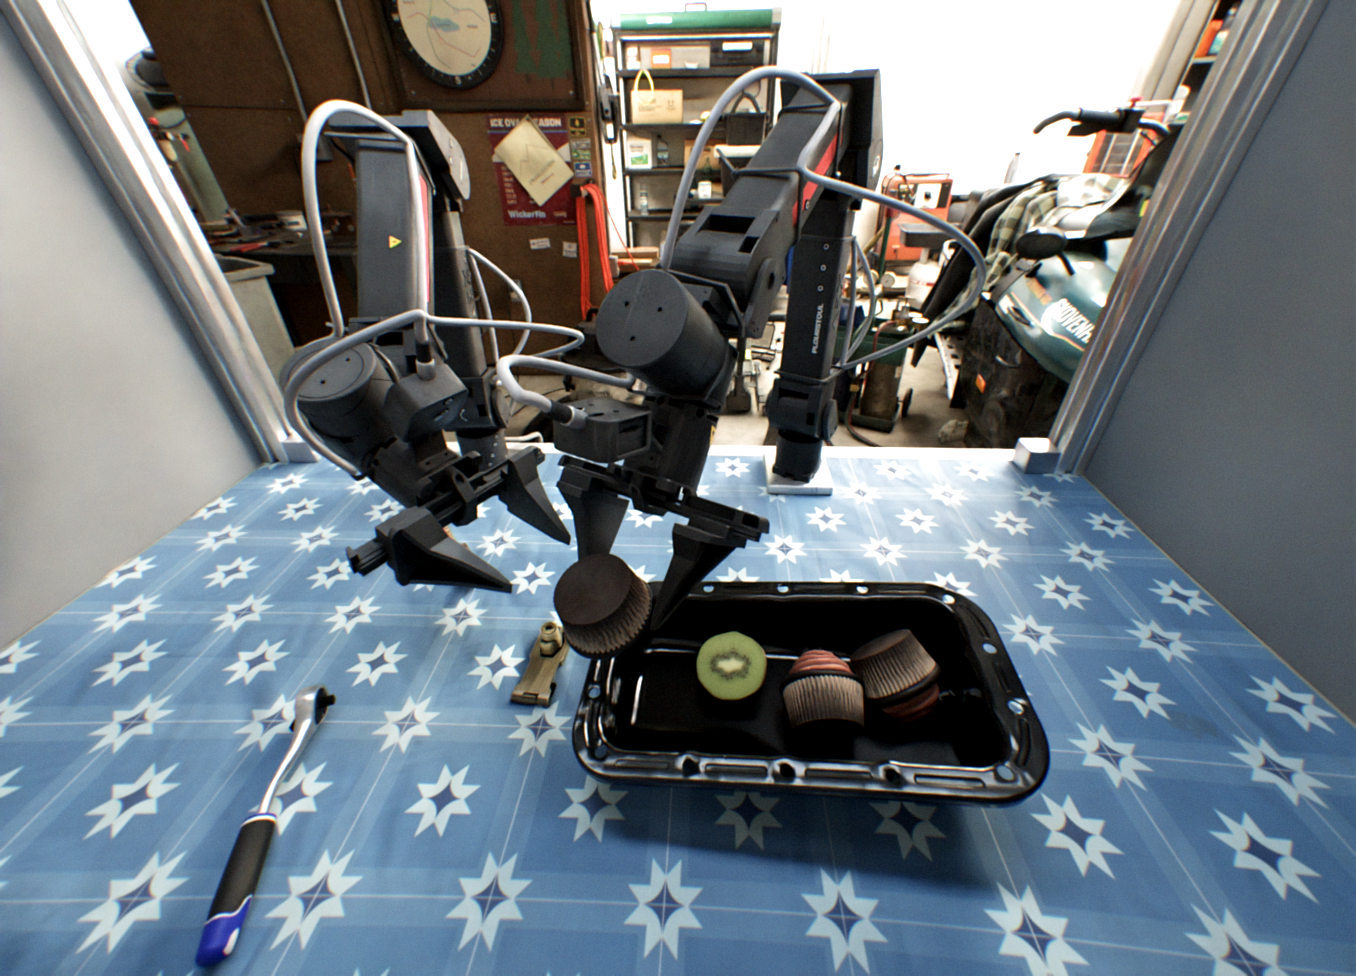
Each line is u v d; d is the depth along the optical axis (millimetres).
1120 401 682
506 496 456
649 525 667
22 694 492
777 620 486
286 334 1839
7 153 534
